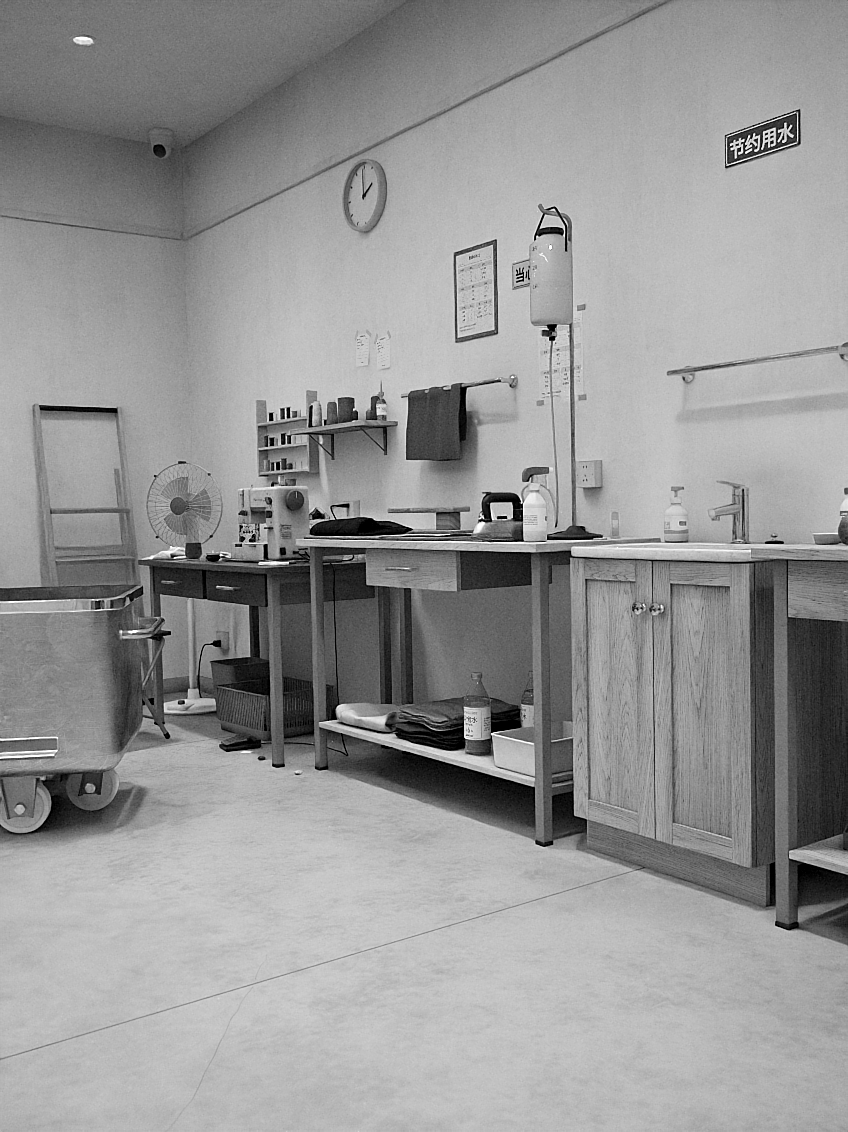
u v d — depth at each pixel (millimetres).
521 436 3830
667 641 2758
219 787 3873
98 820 3486
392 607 4507
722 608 2627
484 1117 1739
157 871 2974
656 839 2817
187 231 5841
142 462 5823
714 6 3100
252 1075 1884
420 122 4190
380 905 2682
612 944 2414
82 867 3022
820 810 2734
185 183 5885
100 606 3261
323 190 4787
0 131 5360
